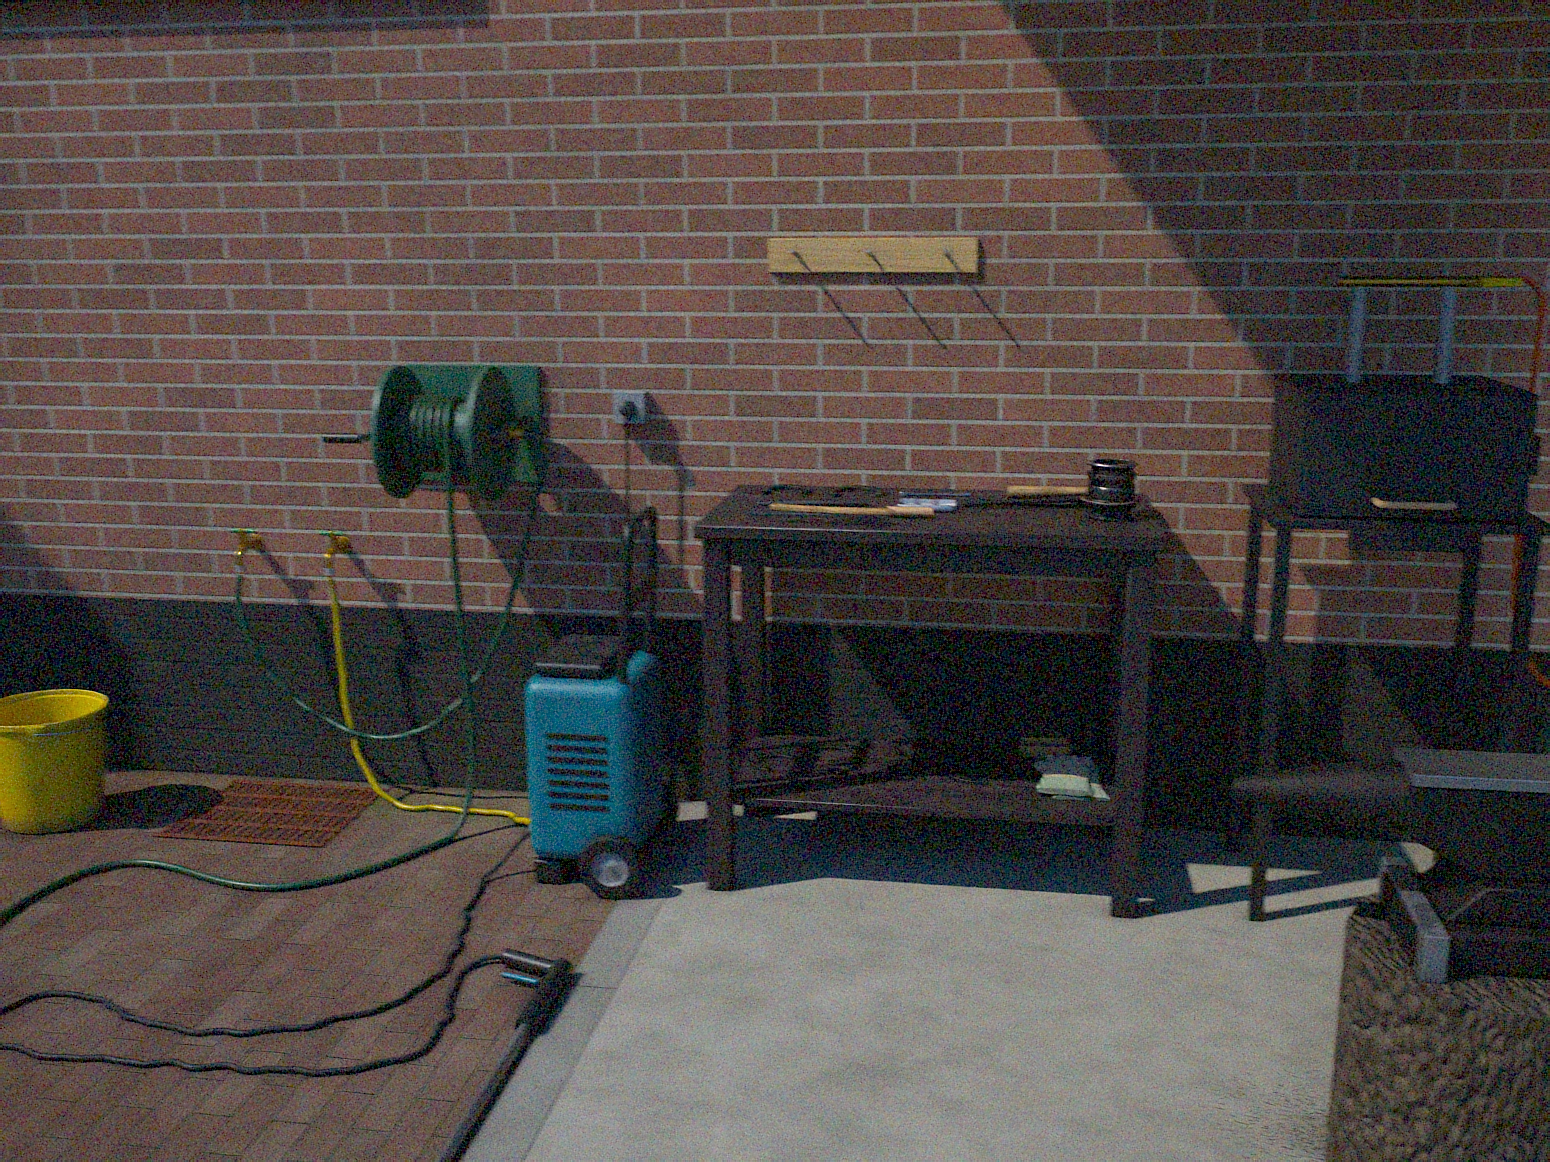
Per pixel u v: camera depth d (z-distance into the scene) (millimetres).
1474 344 3444
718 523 3282
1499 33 3293
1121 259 3528
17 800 3781
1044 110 3481
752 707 3837
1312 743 3712
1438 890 2078
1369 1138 2074
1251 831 3787
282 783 4146
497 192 3732
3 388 4072
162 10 3765
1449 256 3411
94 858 3670
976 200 3551
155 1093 2669
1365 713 3674
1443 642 3606
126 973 3101
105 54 3815
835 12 3507
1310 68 3370
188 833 3817
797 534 3234
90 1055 2771
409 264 3810
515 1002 2978
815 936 3249
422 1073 2729
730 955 3166
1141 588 3157
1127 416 3607
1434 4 3300
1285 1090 2663
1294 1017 2908
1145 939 3229
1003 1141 2518
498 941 3233
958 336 3629
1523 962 1979
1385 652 3633
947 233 3578
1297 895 3437
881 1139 2525
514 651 4003
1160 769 3789
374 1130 2557
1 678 4278
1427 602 3591
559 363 3805
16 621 4229
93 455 4074
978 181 3540
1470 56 3312
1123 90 3443
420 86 3703
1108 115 3461
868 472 3739
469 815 3928
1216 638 3692
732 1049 2804
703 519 3328
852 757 3678
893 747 3747
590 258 3731
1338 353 3496
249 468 4008
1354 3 3326
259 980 3070
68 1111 2616
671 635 3921
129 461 4060
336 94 3742
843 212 3607
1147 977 3065
